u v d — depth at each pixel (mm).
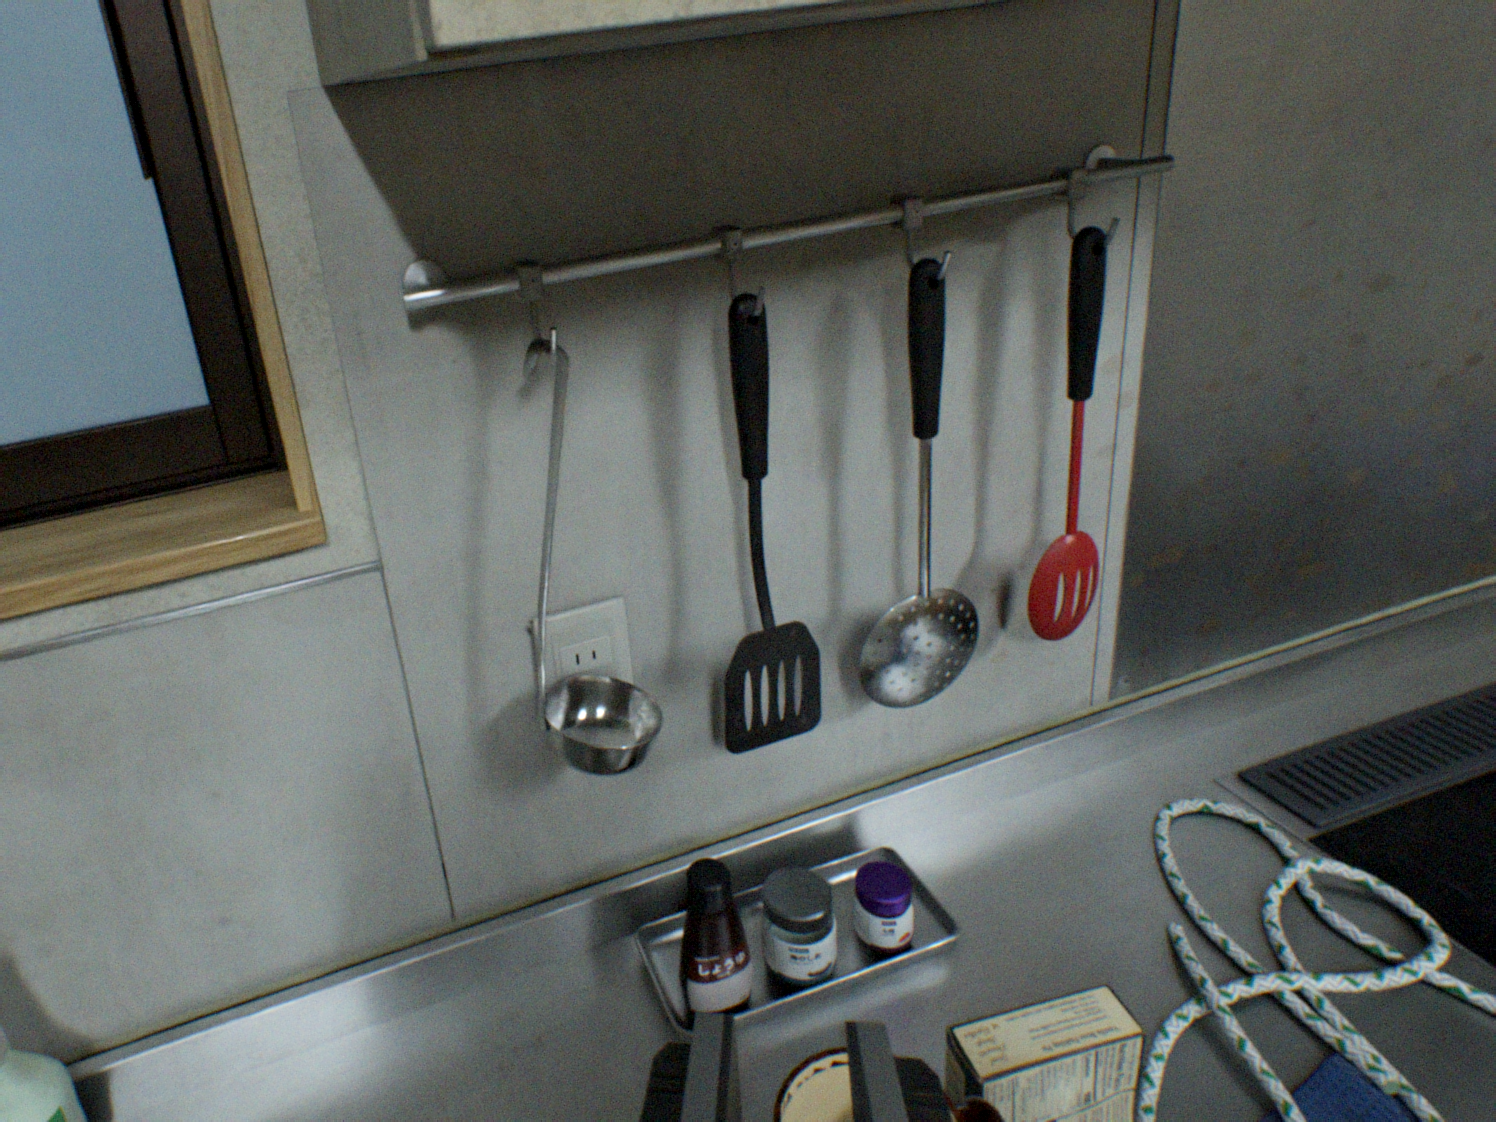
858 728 824
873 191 672
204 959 703
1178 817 835
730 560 731
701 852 797
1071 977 710
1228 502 871
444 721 701
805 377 701
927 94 661
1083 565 735
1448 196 832
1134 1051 582
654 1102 154
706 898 669
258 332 578
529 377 565
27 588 568
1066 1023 588
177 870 674
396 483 635
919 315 631
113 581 582
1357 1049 632
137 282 642
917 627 711
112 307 642
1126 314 773
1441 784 836
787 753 809
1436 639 990
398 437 625
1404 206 821
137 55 594
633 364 658
